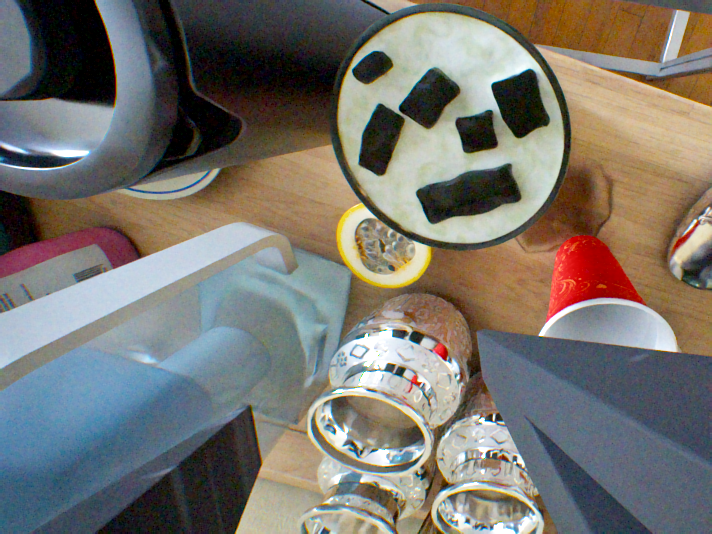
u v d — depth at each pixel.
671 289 0.277
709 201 0.222
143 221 0.286
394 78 0.083
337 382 0.224
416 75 0.083
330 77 0.113
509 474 0.225
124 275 0.152
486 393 0.264
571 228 0.261
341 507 0.233
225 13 0.075
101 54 0.070
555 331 0.207
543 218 0.259
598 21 0.951
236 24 0.078
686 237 0.234
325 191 0.263
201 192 0.271
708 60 0.604
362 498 0.245
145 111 0.065
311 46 0.103
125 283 0.148
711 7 0.295
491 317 0.300
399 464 0.214
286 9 0.094
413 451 0.215
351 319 0.312
